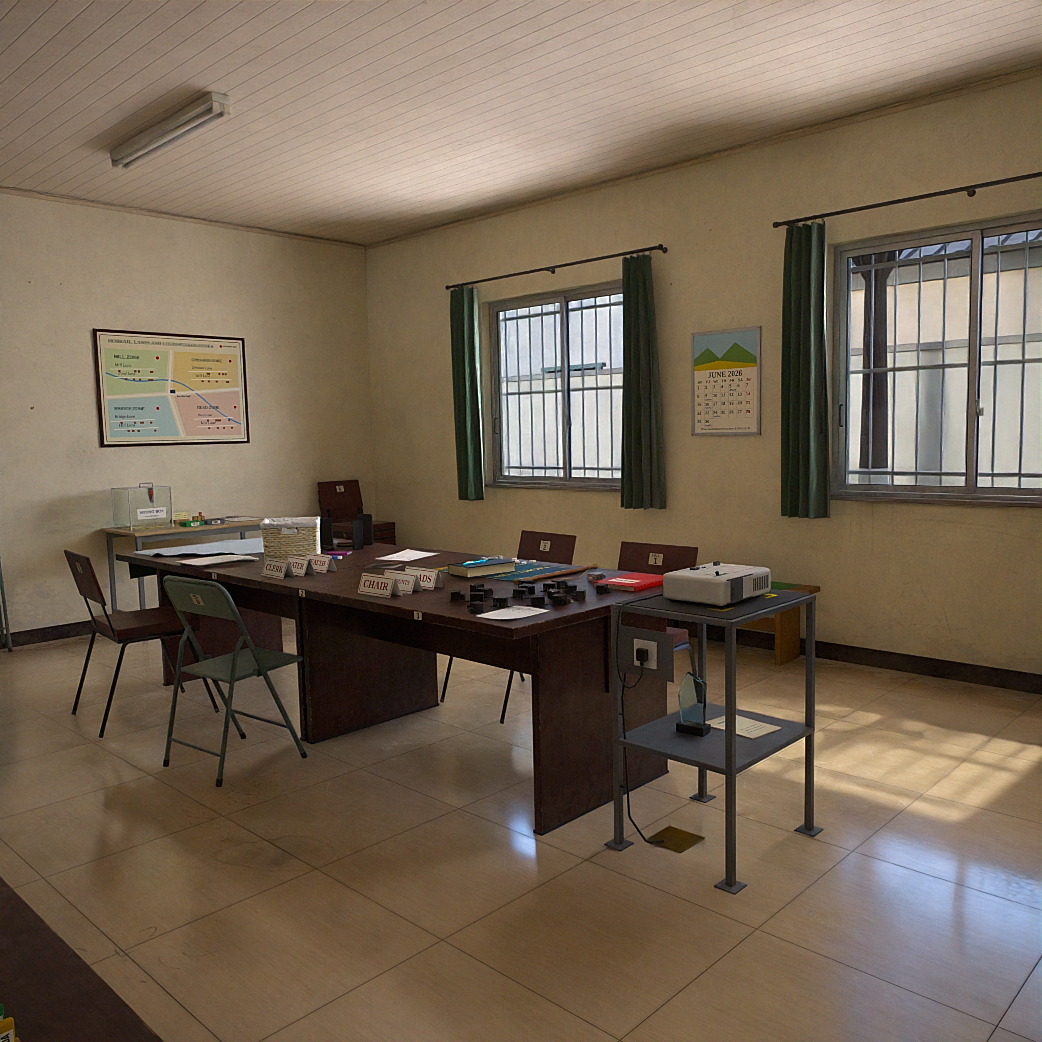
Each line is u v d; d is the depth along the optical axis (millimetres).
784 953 2319
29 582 6055
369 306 7900
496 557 4232
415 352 7525
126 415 6453
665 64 4105
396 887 2702
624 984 2204
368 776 3586
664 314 5791
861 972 2231
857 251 4982
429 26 3667
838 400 5127
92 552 6340
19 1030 927
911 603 4861
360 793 3417
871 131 4790
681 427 5776
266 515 7311
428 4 3479
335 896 2657
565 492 6508
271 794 3427
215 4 3440
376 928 2480
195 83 4200
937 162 4576
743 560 5549
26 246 5937
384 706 4254
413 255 7435
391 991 2198
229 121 4714
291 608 4665
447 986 2213
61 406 6143
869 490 5052
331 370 7686
